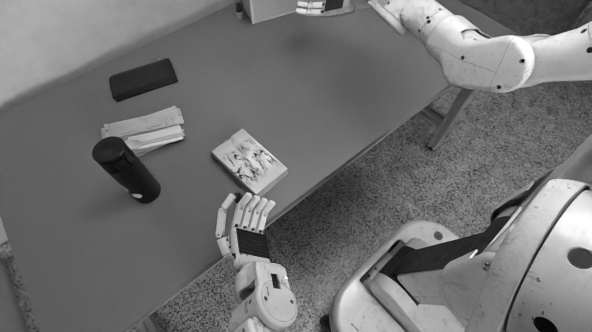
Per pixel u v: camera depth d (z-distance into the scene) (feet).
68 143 2.941
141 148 2.796
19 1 2.916
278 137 2.936
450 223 4.922
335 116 3.048
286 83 3.274
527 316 0.552
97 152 2.111
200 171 2.769
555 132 5.744
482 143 5.651
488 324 0.591
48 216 2.581
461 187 5.226
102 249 2.438
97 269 2.363
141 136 2.866
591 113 5.946
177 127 2.961
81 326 2.174
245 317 1.739
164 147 2.901
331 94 3.189
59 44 3.353
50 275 2.347
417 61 3.403
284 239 4.838
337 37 3.617
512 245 0.569
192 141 2.929
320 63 3.412
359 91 3.203
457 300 1.857
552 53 1.601
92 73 3.392
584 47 1.490
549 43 1.618
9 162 2.847
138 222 2.543
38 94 3.550
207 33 3.689
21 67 3.274
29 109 3.155
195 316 4.324
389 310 3.156
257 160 2.707
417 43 3.545
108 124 2.893
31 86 3.451
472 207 5.048
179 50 3.551
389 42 3.561
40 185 2.725
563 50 1.561
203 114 3.087
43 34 3.204
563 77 1.608
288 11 3.822
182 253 2.413
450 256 2.225
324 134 2.944
